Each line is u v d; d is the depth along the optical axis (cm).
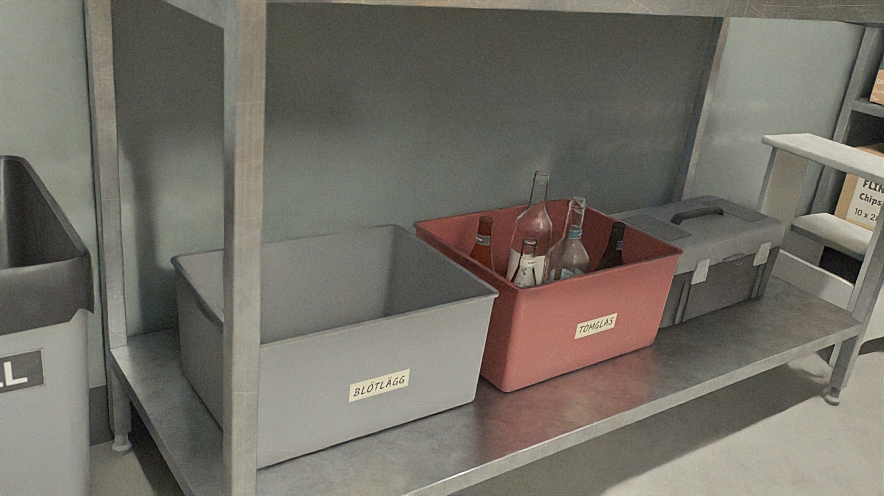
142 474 138.4
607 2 93.0
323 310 141.9
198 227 140.1
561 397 134.8
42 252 109.6
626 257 159.0
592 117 187.6
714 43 196.6
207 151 135.8
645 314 149.4
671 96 201.4
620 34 182.7
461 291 130.3
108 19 114.3
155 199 133.7
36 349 88.8
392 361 115.8
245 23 71.3
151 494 134.2
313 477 109.4
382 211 162.1
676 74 199.3
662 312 152.9
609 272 136.2
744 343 160.7
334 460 113.2
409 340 116.1
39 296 86.0
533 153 180.8
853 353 179.3
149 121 128.3
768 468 159.9
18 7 111.9
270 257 131.9
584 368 144.6
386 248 145.4
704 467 157.9
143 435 148.1
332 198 154.0
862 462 165.4
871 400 189.3
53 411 93.1
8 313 84.8
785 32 219.4
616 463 156.0
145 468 139.9
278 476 108.8
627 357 150.1
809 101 239.5
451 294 132.7
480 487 145.0
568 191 192.3
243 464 89.9
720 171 226.1
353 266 142.4
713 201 185.6
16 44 113.5
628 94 191.8
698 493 150.2
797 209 259.4
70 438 95.8
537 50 170.1
